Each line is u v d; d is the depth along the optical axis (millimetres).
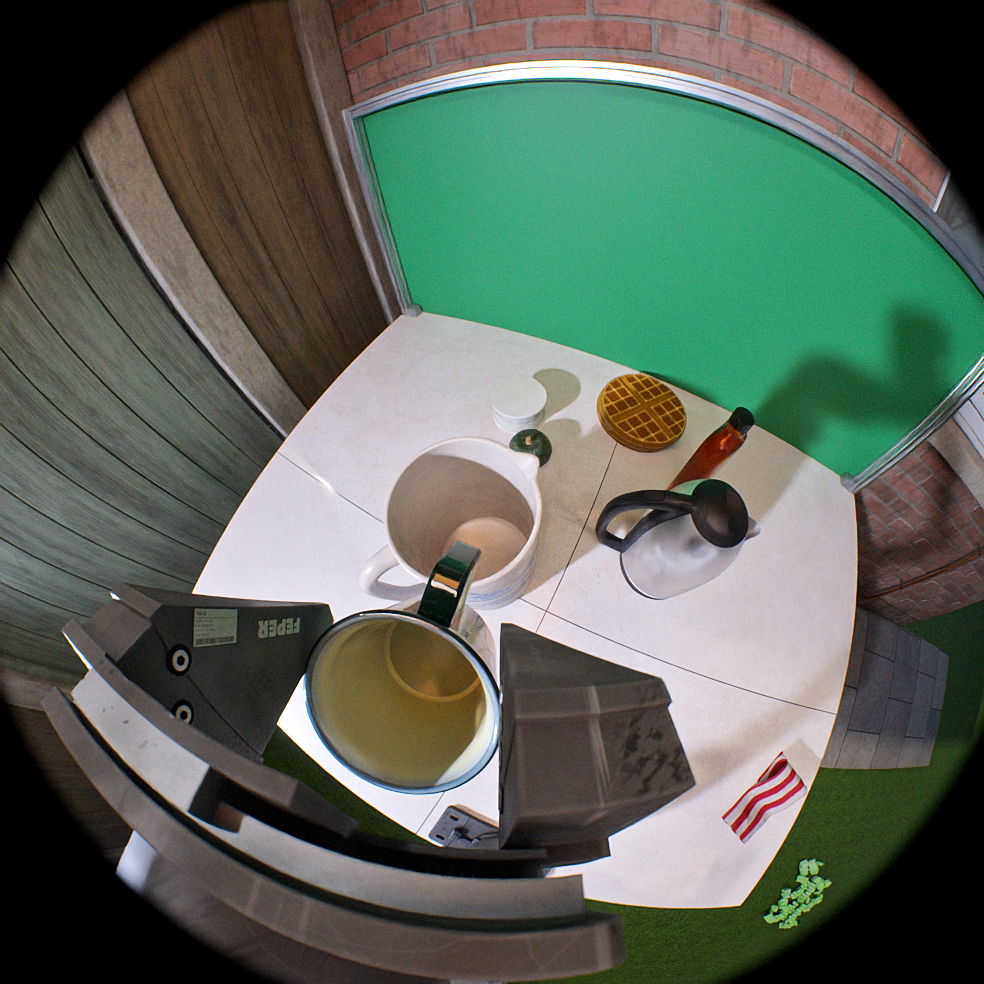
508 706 51
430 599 117
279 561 496
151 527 455
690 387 596
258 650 73
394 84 317
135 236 183
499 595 328
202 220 303
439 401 634
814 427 457
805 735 267
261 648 75
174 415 454
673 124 209
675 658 384
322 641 102
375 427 618
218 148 221
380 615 105
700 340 495
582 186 363
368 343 948
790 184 182
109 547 337
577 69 177
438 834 278
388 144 380
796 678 324
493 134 326
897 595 675
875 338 243
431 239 578
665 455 541
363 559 491
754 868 150
